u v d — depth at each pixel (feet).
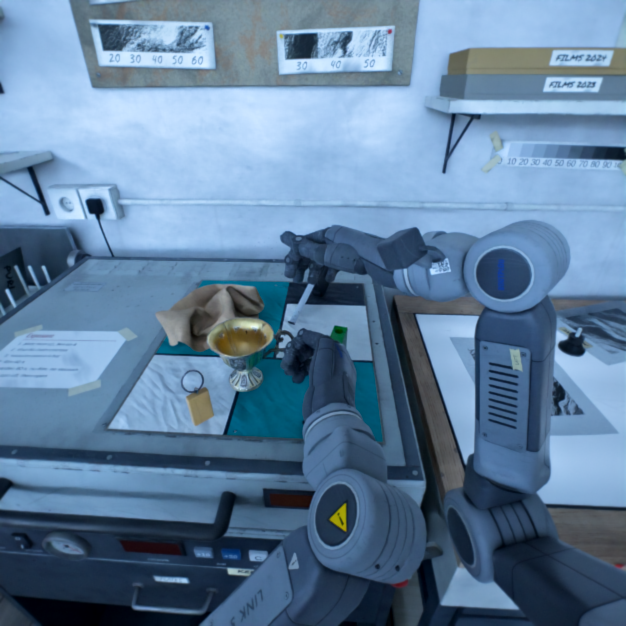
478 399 1.087
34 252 3.432
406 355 2.820
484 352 1.024
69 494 1.587
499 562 1.120
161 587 2.215
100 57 2.676
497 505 1.233
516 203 3.118
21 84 2.846
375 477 0.984
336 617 0.858
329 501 0.860
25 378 1.895
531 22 2.472
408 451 1.516
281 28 2.533
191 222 3.377
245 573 2.040
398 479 1.412
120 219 3.398
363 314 2.391
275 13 2.490
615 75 2.105
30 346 2.125
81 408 1.723
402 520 0.828
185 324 2.003
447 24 2.505
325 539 0.814
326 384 1.183
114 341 2.165
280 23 2.518
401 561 0.809
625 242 3.241
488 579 1.187
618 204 3.072
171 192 3.238
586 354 2.709
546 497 1.781
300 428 1.615
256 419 1.659
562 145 2.855
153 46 2.624
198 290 2.314
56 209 3.238
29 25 2.638
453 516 1.326
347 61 2.608
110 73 2.733
